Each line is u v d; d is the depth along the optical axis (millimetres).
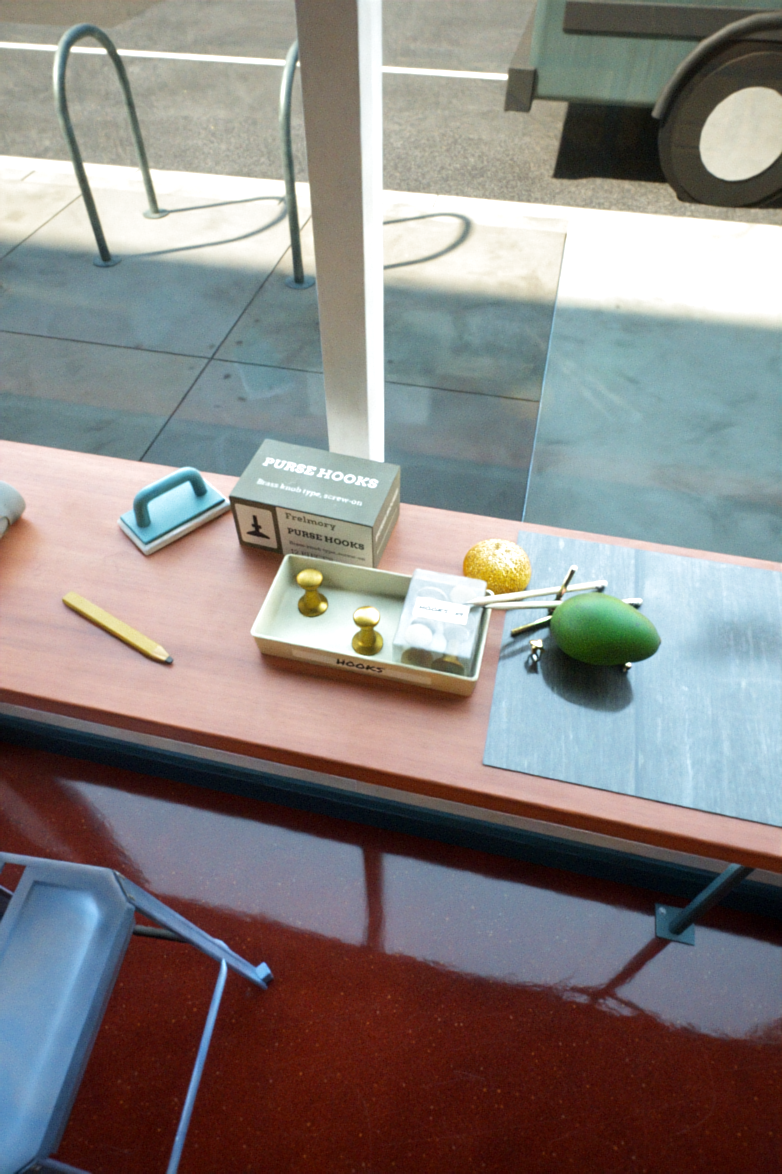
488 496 2419
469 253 3573
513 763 629
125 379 2875
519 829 1535
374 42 579
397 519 830
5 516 791
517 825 1526
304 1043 1402
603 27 3462
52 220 3843
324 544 759
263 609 701
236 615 740
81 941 827
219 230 3755
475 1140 1304
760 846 583
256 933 1532
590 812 602
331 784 1590
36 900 856
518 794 612
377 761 633
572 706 666
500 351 2996
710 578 767
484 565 738
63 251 3606
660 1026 1418
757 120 3583
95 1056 1390
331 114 582
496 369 2910
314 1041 1404
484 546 754
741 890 1488
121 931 840
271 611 721
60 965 811
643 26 3424
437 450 2578
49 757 1801
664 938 1520
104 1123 1322
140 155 3649
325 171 616
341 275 684
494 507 2384
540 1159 1286
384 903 1571
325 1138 1307
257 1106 1338
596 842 1499
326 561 741
